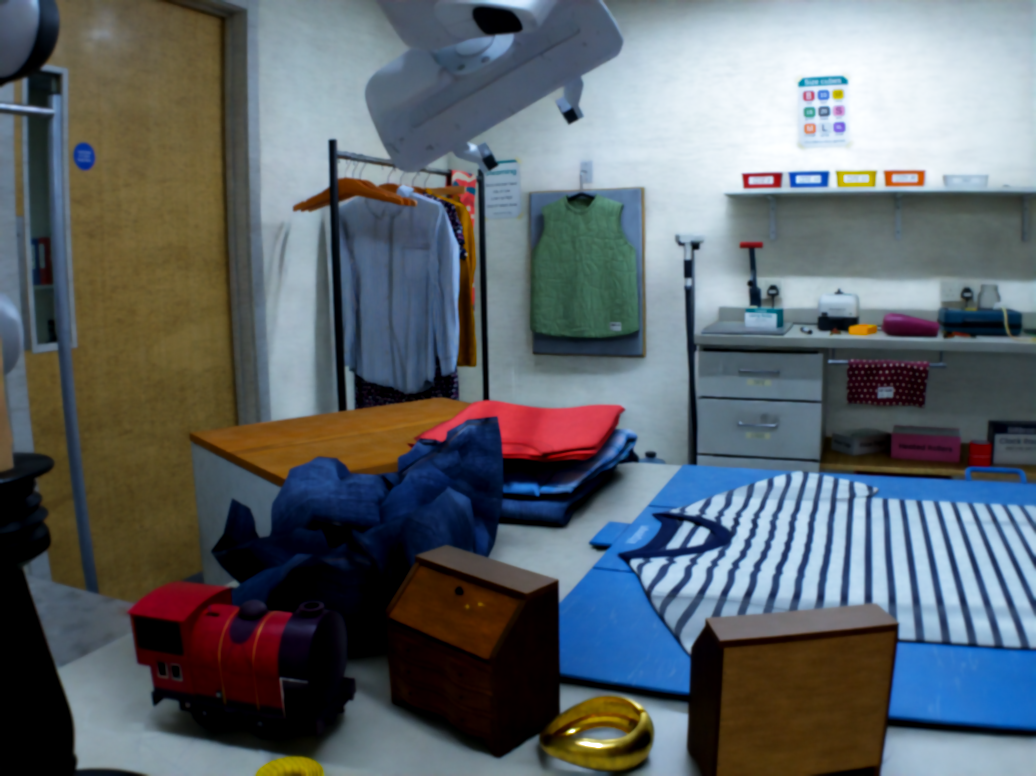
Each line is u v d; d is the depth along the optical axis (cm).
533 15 50.8
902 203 331.1
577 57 61.9
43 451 208.6
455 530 76.3
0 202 183.6
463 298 315.4
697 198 362.8
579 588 81.0
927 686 58.1
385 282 304.3
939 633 66.0
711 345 313.7
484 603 56.2
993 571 78.2
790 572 81.8
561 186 385.0
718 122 354.7
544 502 104.1
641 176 370.6
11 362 82.1
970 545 86.1
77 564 219.1
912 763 50.1
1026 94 306.0
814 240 346.7
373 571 69.1
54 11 72.7
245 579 72.8
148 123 238.1
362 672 66.1
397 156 63.2
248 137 268.4
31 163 500.9
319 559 65.0
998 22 305.7
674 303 373.0
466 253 303.2
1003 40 306.1
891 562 82.8
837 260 344.3
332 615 55.9
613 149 373.6
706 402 315.2
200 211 261.9
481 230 374.1
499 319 405.4
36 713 38.1
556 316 383.8
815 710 47.6
